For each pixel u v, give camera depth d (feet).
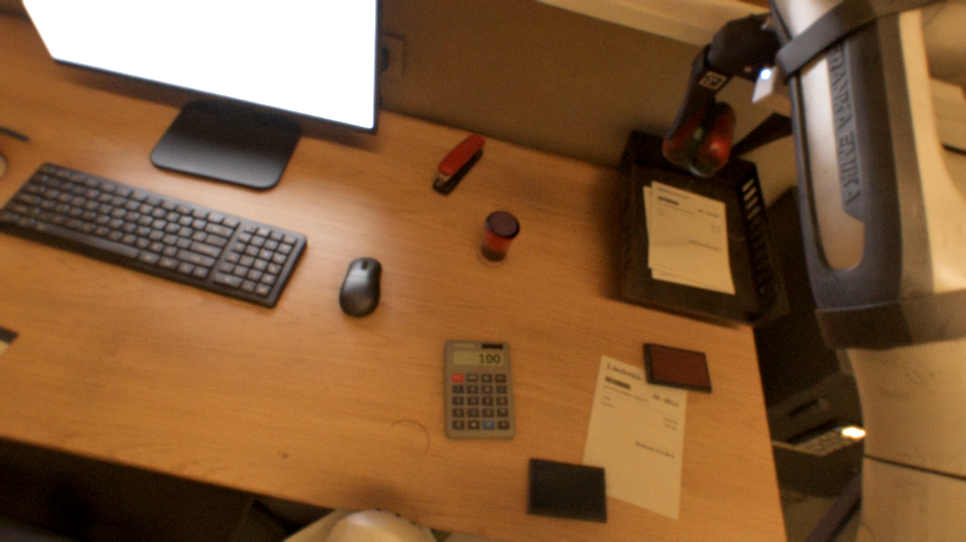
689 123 1.975
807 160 0.879
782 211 3.551
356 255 2.835
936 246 0.705
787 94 1.327
